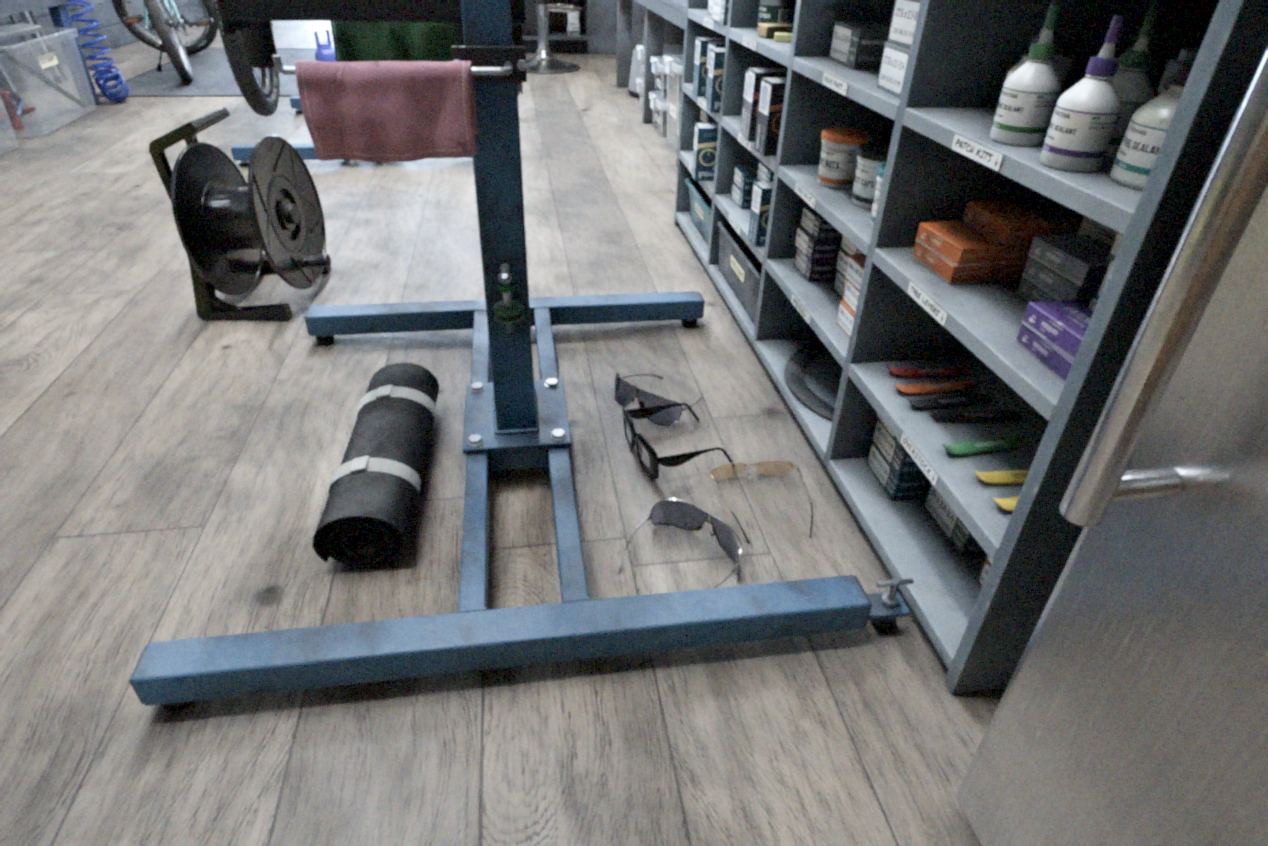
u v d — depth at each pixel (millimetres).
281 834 680
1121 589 470
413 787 720
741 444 1213
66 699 791
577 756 751
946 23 798
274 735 762
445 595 926
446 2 887
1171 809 442
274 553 979
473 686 817
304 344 1457
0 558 959
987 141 714
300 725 772
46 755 738
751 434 1237
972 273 838
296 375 1359
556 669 838
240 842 673
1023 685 571
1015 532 694
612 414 1277
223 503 1059
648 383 1367
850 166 1123
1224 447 394
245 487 1090
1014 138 699
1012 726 588
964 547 939
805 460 1180
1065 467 650
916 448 862
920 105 843
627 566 975
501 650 793
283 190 1560
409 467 1012
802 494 1109
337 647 775
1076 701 515
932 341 1025
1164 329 358
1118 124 656
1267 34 464
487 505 986
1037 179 637
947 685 828
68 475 1103
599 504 1078
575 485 1113
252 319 1533
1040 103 678
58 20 2990
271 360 1402
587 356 1446
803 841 687
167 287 1662
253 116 3083
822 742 771
